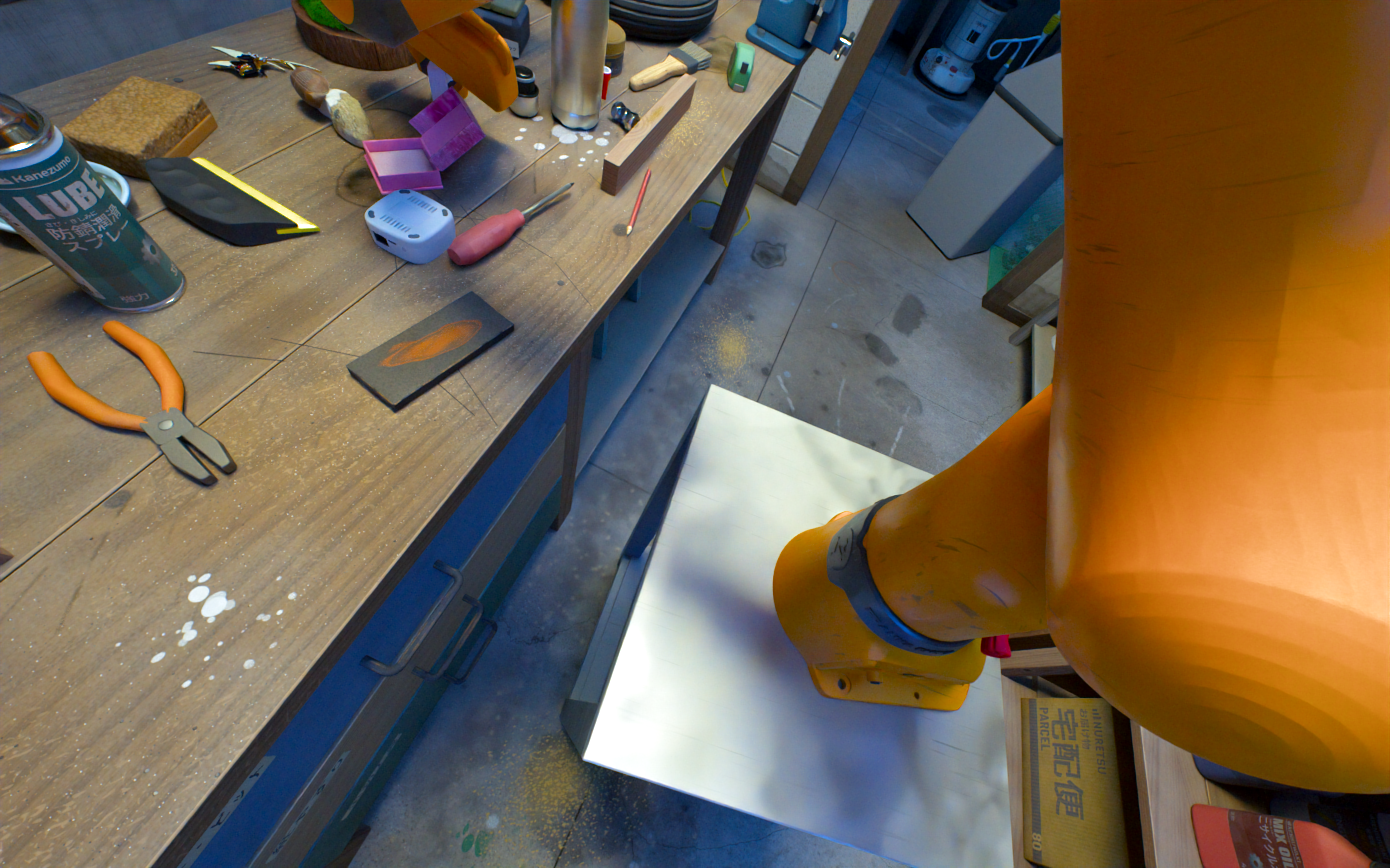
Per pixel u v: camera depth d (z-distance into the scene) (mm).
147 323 405
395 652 517
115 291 384
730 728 403
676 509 484
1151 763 872
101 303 395
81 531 329
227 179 481
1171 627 139
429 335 459
